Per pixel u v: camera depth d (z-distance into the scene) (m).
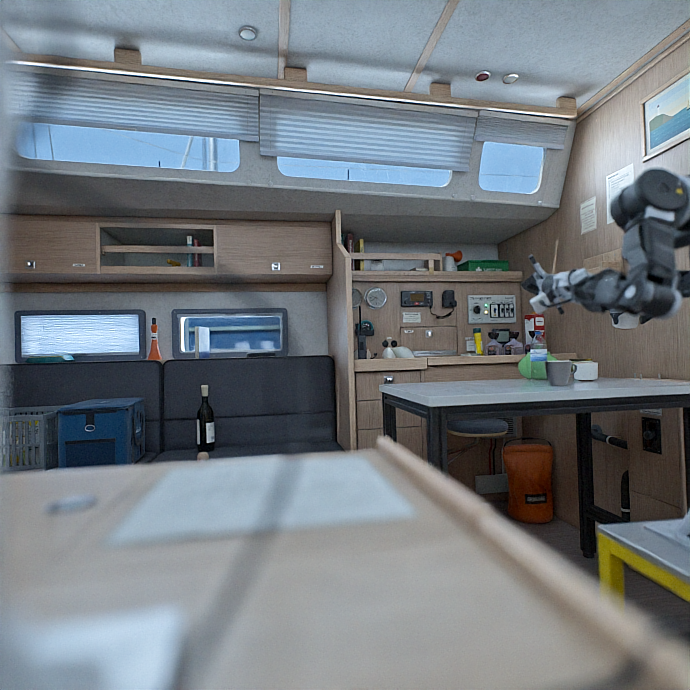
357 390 1.969
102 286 2.337
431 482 0.488
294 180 1.966
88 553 0.370
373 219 2.290
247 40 1.520
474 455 2.562
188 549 0.372
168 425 2.131
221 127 1.813
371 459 0.673
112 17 1.411
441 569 0.326
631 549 0.916
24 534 0.415
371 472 0.594
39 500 0.517
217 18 1.427
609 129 1.925
